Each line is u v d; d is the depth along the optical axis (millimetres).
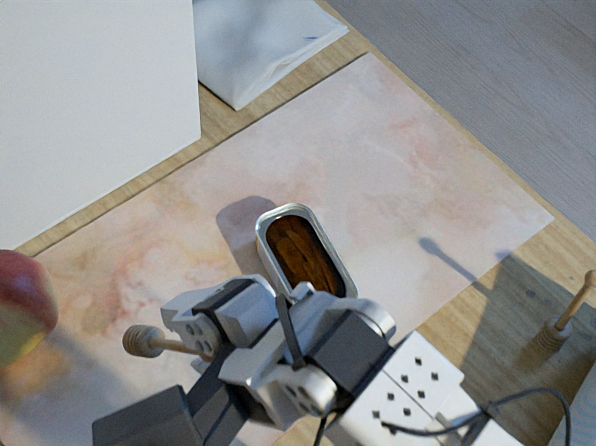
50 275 698
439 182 769
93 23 592
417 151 785
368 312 379
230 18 852
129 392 652
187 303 472
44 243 717
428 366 369
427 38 1873
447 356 687
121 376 658
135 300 691
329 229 736
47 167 665
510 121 1769
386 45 1856
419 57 1844
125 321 681
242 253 719
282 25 847
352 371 365
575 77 1840
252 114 800
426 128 799
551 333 674
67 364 660
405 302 705
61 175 683
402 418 357
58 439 631
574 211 1664
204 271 708
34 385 651
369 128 795
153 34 640
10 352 618
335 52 845
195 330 431
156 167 762
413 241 735
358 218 744
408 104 812
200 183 752
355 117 801
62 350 666
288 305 426
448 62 1842
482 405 383
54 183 685
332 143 784
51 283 642
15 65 572
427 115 807
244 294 430
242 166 764
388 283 713
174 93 707
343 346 368
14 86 584
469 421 366
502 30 1898
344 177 765
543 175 1704
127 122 692
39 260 704
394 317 697
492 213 755
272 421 392
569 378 684
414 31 1882
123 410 389
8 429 633
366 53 847
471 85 1812
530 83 1824
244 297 429
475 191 766
